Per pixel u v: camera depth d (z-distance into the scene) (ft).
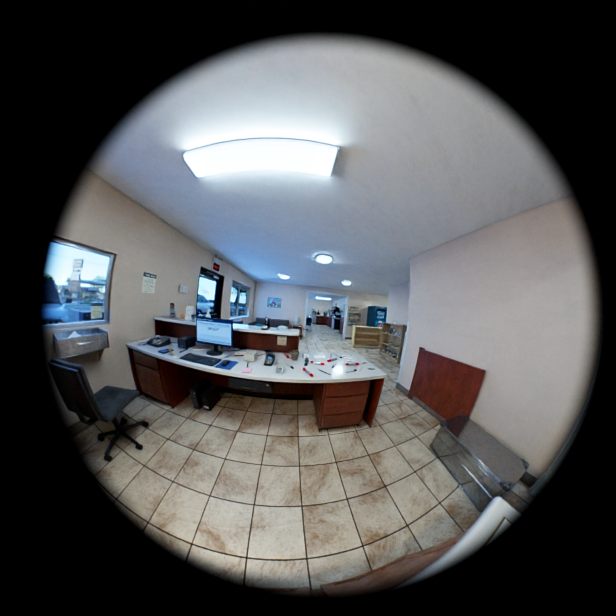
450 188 1.749
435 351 4.655
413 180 2.030
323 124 1.112
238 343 4.896
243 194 2.961
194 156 1.078
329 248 7.124
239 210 3.717
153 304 3.360
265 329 4.563
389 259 7.385
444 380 3.769
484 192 1.244
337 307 33.871
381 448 2.866
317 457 2.642
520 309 1.458
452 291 4.005
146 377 2.288
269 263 10.270
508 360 1.677
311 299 41.605
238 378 2.983
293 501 1.310
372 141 1.352
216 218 3.898
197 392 3.347
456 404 2.938
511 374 1.488
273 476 1.863
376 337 17.188
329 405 3.545
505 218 1.398
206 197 2.647
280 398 5.297
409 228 4.068
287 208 3.900
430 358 4.728
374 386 4.178
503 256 1.829
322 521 0.903
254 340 5.021
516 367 1.388
